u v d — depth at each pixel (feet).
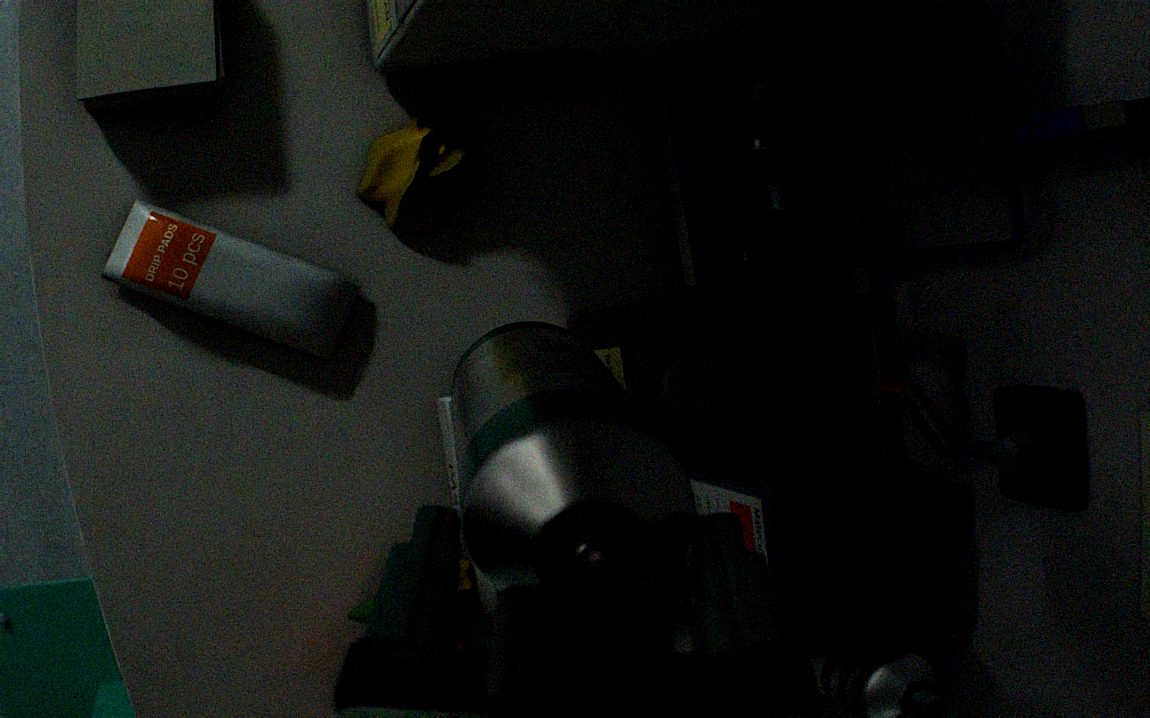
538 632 0.570
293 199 2.157
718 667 0.649
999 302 2.154
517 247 2.353
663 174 2.471
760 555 0.842
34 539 4.579
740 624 0.745
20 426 4.520
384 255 2.243
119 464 2.061
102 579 2.059
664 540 0.889
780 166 2.589
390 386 2.273
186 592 2.133
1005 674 2.328
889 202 2.450
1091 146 1.749
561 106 2.362
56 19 1.903
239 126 2.096
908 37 2.209
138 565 2.089
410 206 2.191
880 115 2.394
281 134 2.132
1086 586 2.026
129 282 1.990
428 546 0.835
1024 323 2.091
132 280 1.980
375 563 2.290
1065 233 1.912
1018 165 1.993
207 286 2.016
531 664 0.542
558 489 0.856
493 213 2.326
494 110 2.305
